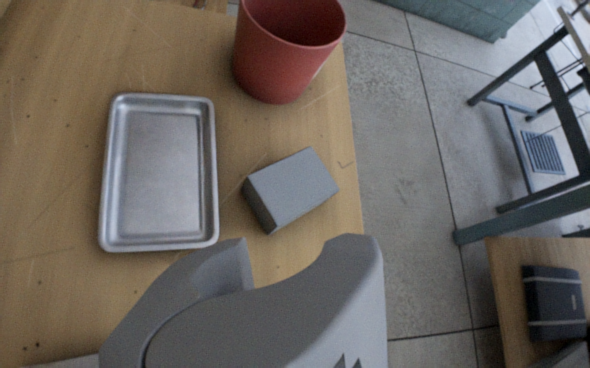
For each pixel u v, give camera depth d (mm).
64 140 365
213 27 501
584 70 1592
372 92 1796
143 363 80
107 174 349
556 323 1255
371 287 105
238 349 79
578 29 1315
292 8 463
